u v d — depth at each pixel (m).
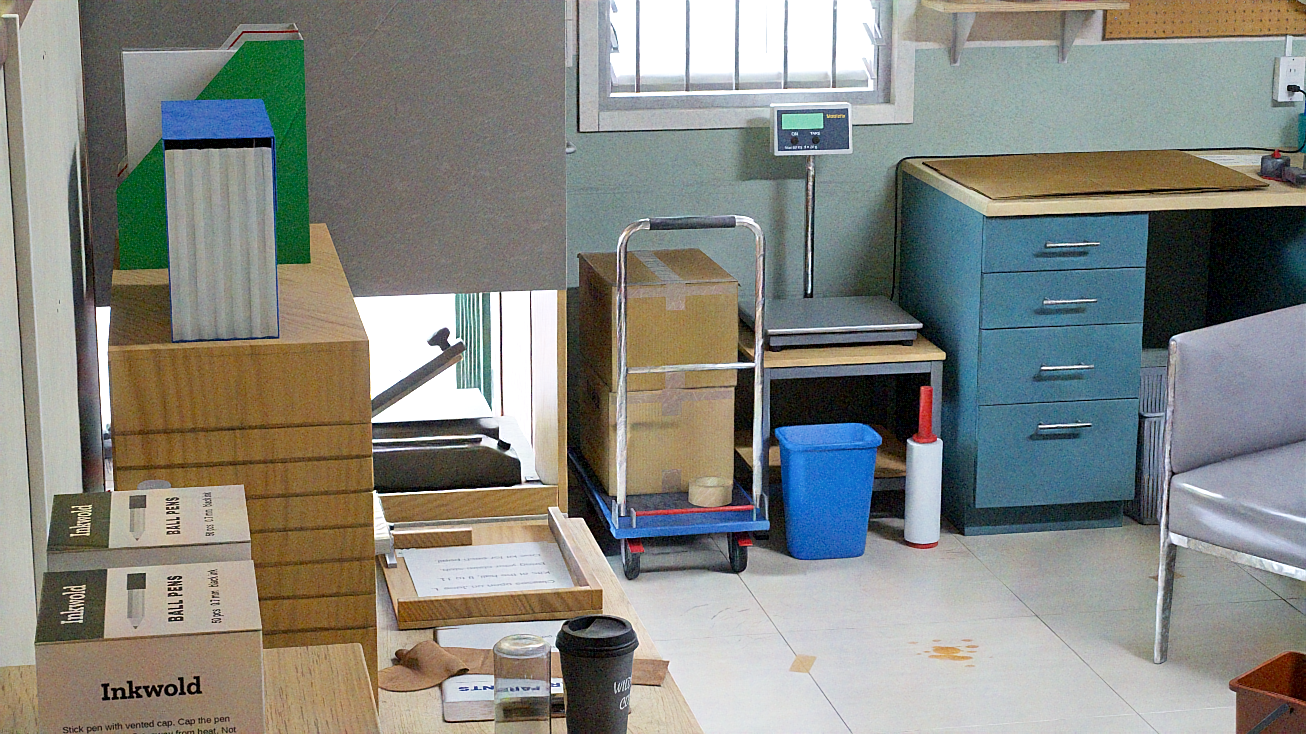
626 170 6.359
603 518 5.775
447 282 3.693
